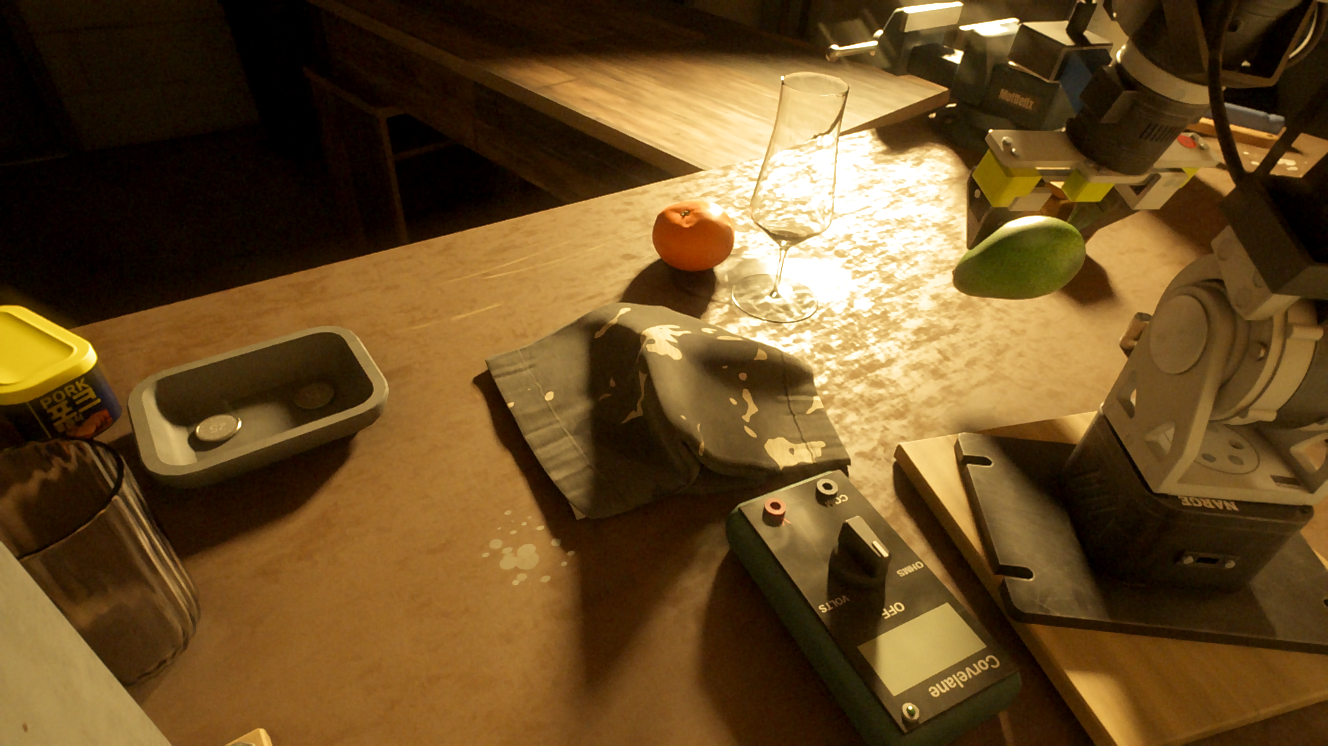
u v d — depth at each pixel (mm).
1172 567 362
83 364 412
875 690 310
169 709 316
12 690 142
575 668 342
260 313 538
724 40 1614
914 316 591
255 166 2682
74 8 2447
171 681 325
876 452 467
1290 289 281
